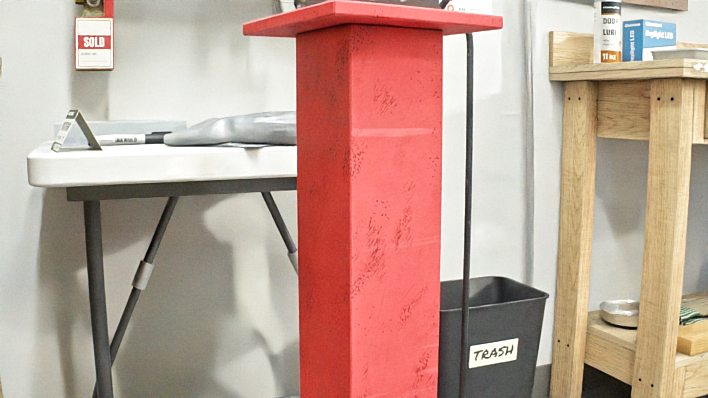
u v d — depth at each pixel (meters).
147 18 1.345
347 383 0.613
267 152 0.967
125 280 1.392
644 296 1.472
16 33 1.259
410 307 0.632
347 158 0.586
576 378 1.724
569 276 1.718
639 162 1.842
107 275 1.378
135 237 1.389
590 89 1.627
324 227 0.628
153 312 1.420
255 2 1.418
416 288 0.633
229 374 1.496
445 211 1.638
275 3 1.376
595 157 1.657
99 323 1.025
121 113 1.350
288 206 1.498
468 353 1.433
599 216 1.811
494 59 1.637
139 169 0.907
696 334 1.492
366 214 0.596
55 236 1.332
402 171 0.610
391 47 0.590
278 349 1.530
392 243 0.613
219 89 1.415
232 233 1.461
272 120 0.977
